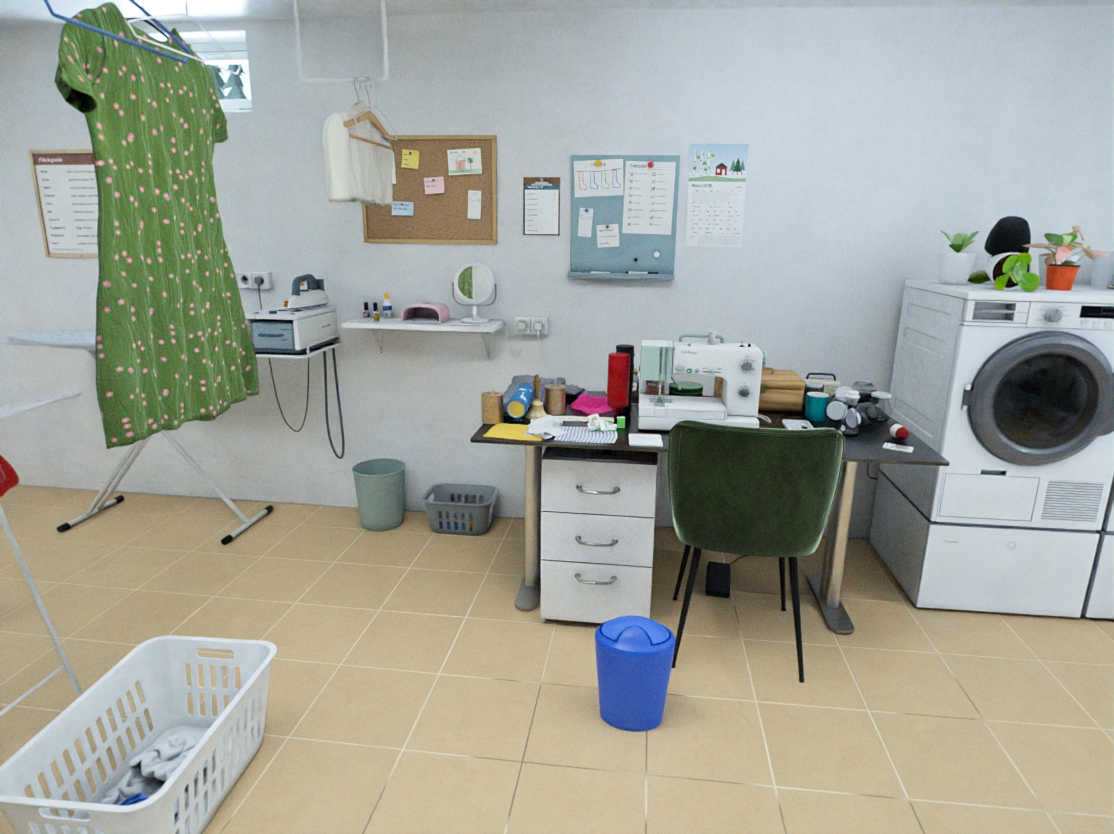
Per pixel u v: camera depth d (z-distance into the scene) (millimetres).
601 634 1898
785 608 2554
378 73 2899
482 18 2797
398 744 1861
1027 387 2809
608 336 3072
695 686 2122
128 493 3571
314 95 2953
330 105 2956
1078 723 1970
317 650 2272
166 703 1877
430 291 3115
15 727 1887
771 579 2789
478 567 2853
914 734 1924
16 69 3076
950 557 2497
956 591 2528
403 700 2037
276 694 2052
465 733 1908
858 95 2707
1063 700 2069
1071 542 2431
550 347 3116
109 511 3343
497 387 3194
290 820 1612
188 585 2666
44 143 3150
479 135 2900
